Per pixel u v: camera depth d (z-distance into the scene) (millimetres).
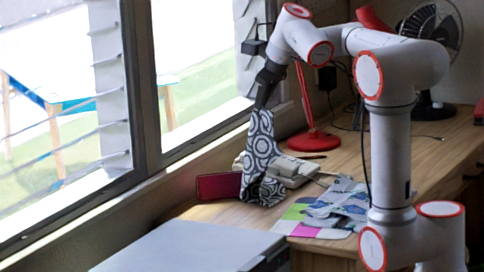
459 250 3093
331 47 3268
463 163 3815
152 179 3448
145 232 3473
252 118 3481
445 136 4032
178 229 3294
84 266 3237
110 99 3415
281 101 4103
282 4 4032
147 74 3414
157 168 3505
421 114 4209
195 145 3672
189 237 3236
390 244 2992
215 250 3143
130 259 3118
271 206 3512
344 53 3312
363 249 3068
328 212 3402
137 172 3430
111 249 3337
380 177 2976
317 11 4253
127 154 3391
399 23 4263
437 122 4182
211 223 3325
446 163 3779
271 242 3172
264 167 3471
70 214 3172
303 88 3982
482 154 4010
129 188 3385
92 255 3264
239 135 3828
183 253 3136
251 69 4092
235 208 3513
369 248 3043
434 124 4163
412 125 4166
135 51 3360
